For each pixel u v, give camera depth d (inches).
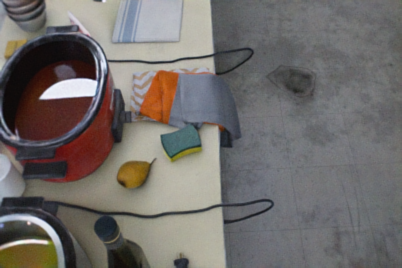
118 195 39.70
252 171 81.43
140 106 43.87
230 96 48.09
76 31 41.39
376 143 83.57
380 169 80.38
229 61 97.33
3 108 37.33
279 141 84.86
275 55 97.73
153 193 39.65
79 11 54.35
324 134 85.28
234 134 47.19
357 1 106.76
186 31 51.37
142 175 38.68
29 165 36.03
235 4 108.08
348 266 70.69
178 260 35.00
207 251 36.39
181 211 38.25
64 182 39.88
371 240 72.93
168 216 38.32
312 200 77.56
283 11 105.84
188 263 35.37
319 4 106.72
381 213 75.54
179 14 52.83
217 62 97.33
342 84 92.15
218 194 39.29
